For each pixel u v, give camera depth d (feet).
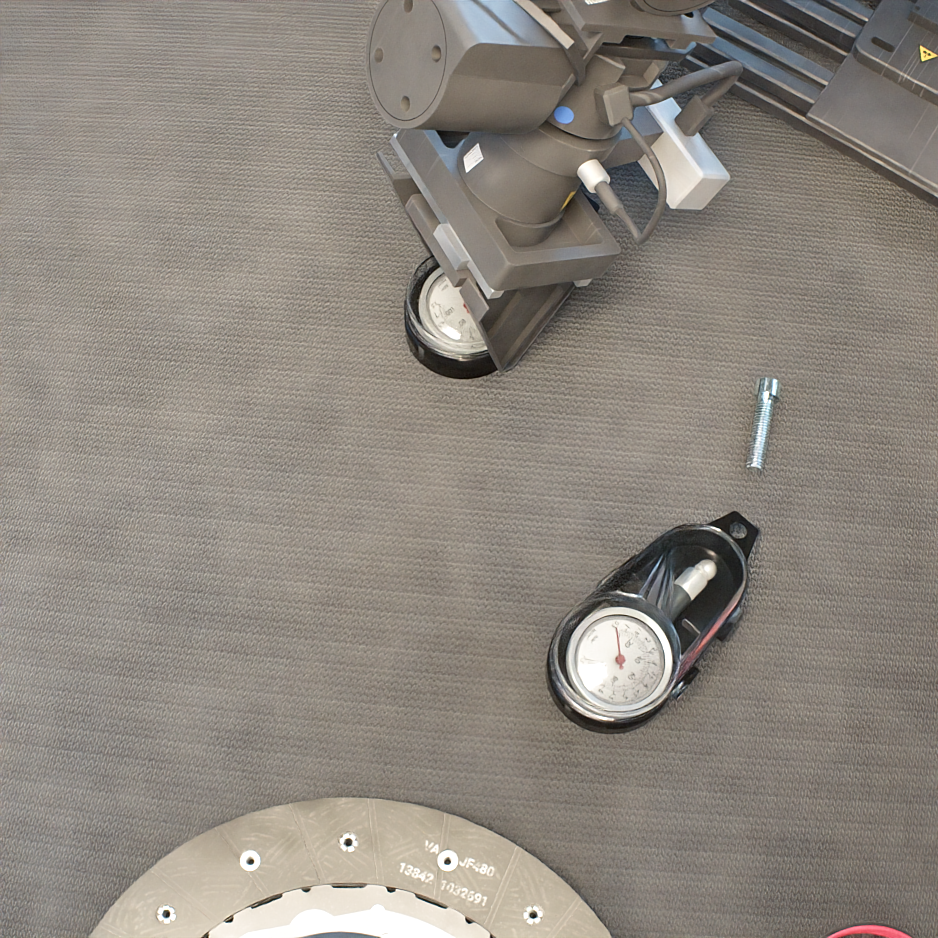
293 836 2.094
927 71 2.582
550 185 2.057
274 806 2.112
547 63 1.788
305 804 2.114
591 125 1.967
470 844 2.094
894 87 2.604
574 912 2.055
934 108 2.587
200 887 2.059
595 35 1.782
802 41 2.779
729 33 2.675
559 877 2.076
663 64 1.938
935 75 2.579
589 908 2.057
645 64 1.930
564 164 2.013
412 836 2.098
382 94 1.856
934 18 2.602
